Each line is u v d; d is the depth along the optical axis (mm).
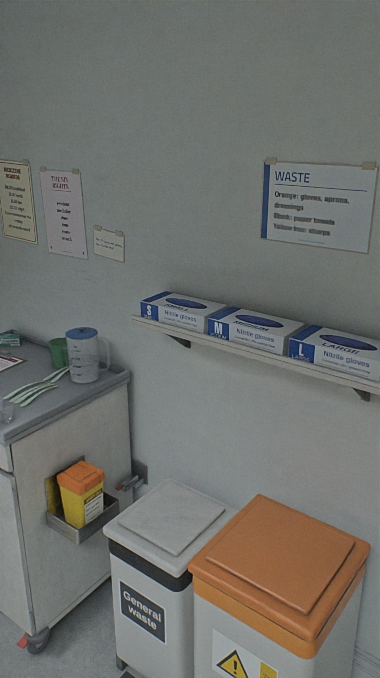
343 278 1440
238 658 1497
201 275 1720
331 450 1621
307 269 1495
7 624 2188
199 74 1519
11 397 1886
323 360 1386
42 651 2080
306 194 1432
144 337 1957
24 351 2245
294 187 1446
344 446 1590
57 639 2125
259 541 1554
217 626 1512
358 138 1315
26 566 1846
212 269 1687
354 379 1328
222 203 1596
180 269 1764
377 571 1651
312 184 1414
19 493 1747
